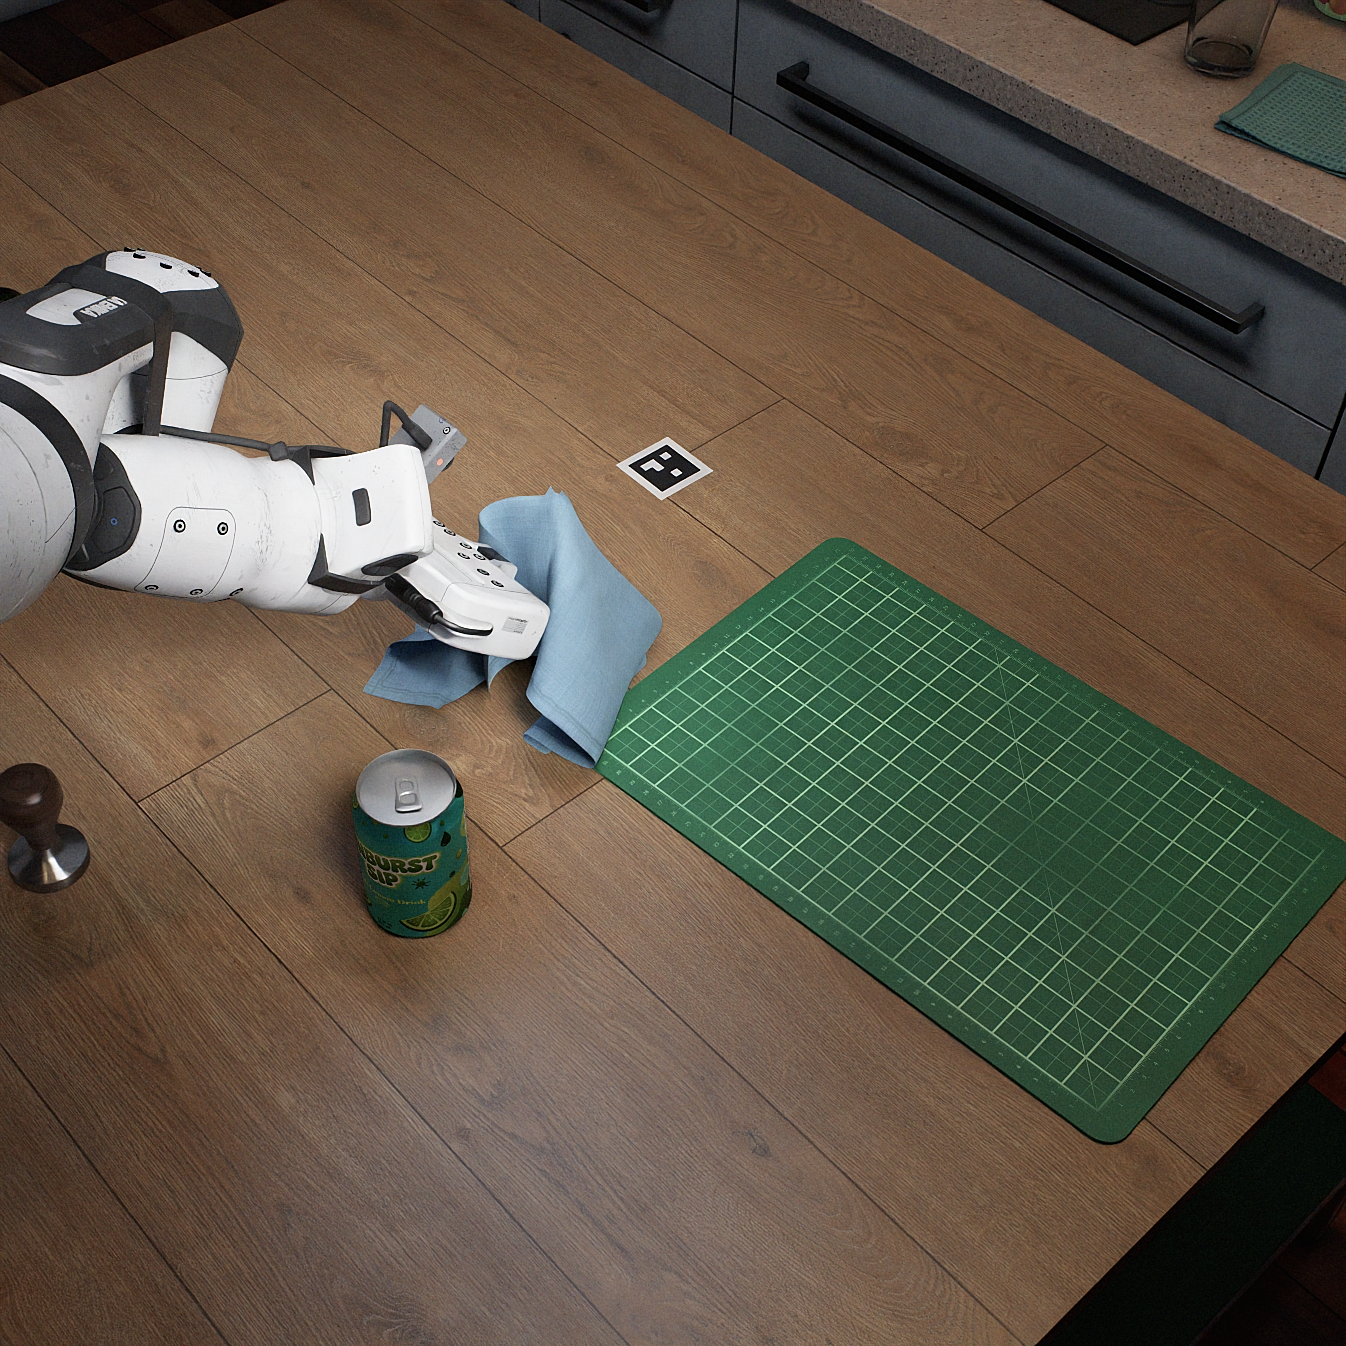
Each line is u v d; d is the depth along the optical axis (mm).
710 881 1195
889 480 1471
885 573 1394
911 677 1320
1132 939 1169
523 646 1109
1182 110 1727
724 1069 1100
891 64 1908
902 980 1143
